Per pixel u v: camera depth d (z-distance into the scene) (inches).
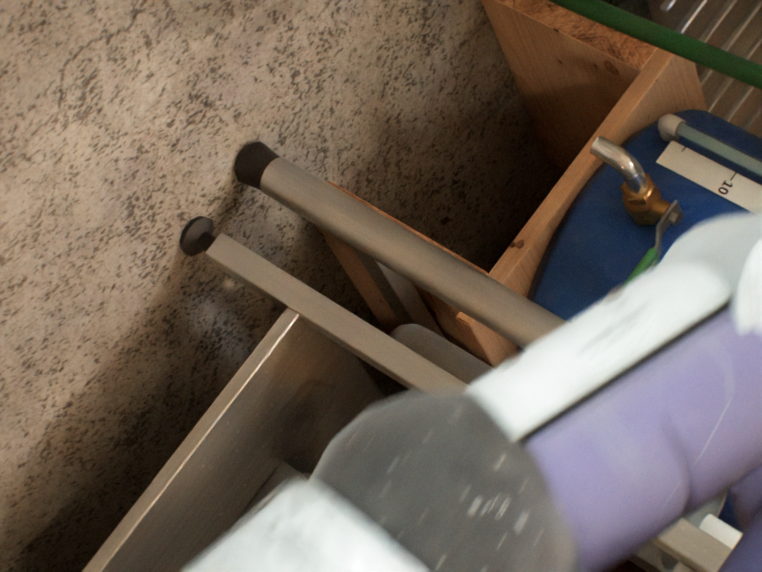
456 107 79.87
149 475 74.80
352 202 67.45
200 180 68.72
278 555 6.16
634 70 73.38
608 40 74.09
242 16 66.32
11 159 60.70
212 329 73.57
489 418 6.42
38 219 62.98
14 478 68.31
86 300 66.84
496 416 6.45
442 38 76.66
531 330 63.15
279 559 6.14
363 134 75.44
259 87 68.90
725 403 6.54
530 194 88.33
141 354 70.77
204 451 66.04
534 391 6.50
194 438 65.71
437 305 73.56
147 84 64.10
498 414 6.46
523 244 71.18
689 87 75.28
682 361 6.54
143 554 66.04
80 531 72.94
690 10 75.25
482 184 84.49
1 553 69.74
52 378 67.37
